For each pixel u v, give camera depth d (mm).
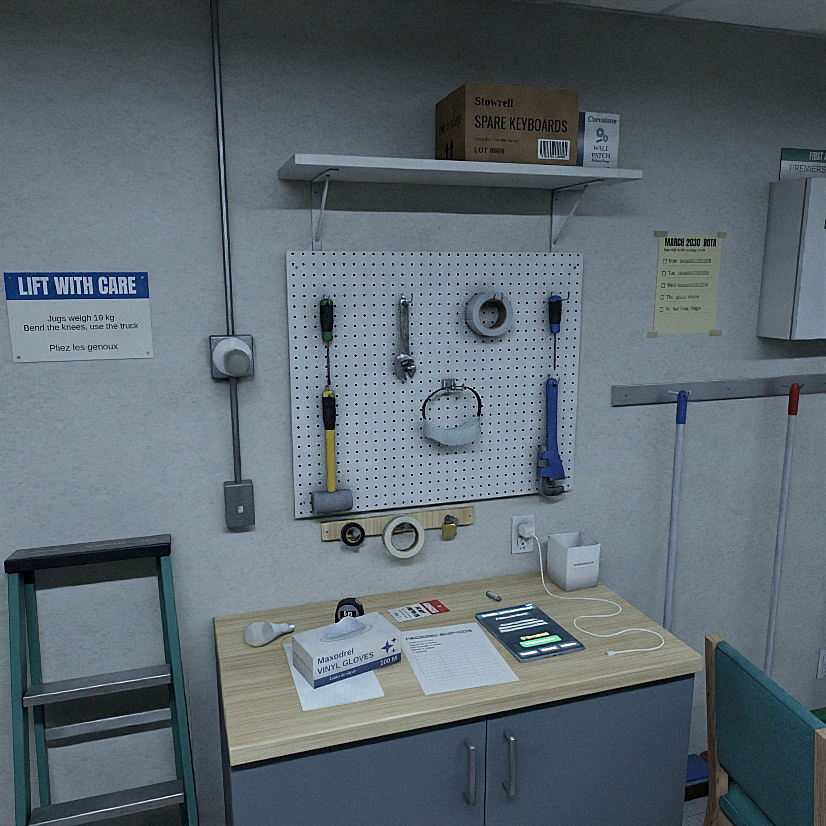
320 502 1841
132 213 1656
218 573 1878
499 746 1585
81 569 1770
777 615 2518
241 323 1777
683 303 2156
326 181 1631
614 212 2031
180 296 1722
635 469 2218
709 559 2376
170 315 1723
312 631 1649
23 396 1658
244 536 1880
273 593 1934
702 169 2092
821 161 2210
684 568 2351
